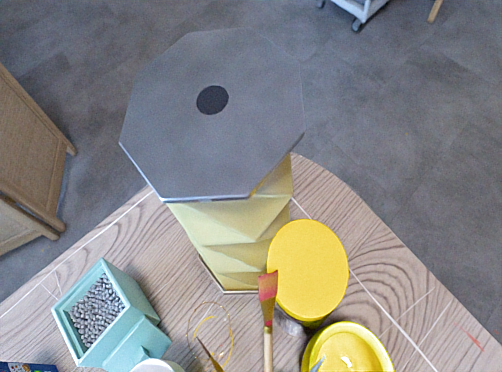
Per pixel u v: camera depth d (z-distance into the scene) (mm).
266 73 250
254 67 255
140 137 232
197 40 278
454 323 406
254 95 240
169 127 233
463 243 1202
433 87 1587
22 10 2290
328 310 295
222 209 250
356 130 1502
